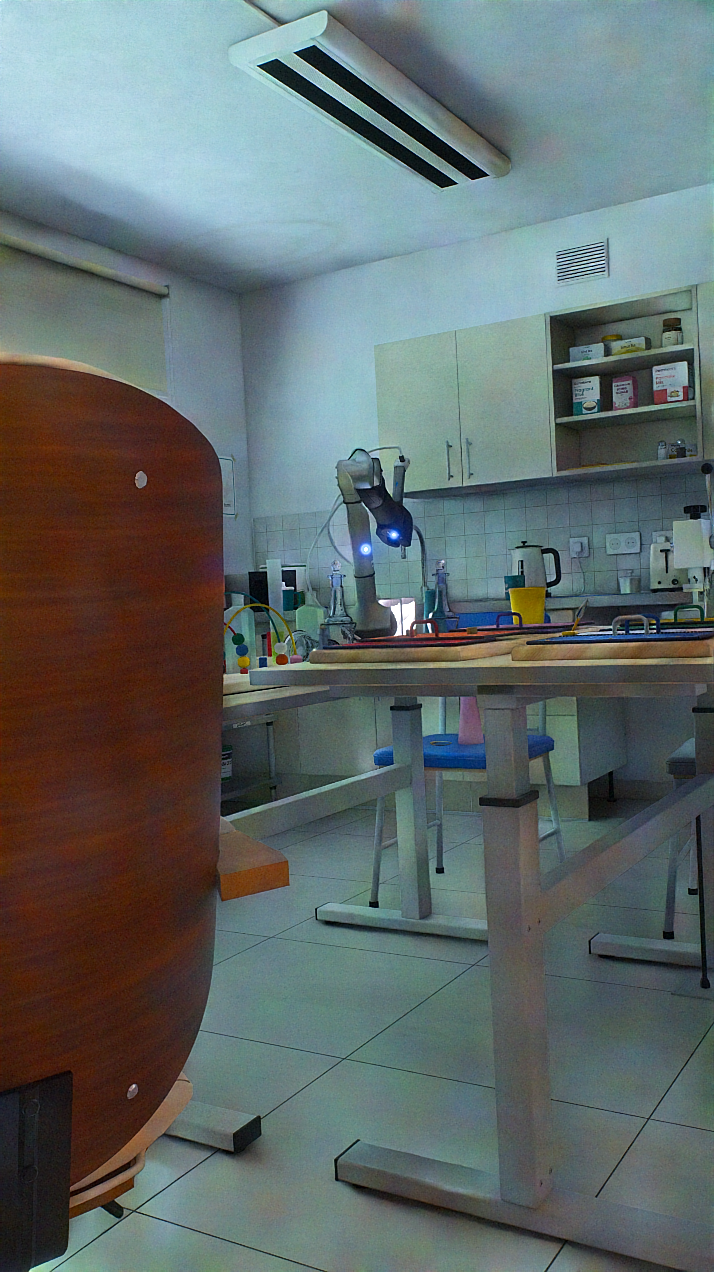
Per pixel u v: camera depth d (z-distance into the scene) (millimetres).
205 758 982
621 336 4549
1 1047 840
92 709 836
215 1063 2173
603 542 4707
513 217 4700
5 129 3613
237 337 5602
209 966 1075
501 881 1518
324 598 5441
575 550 4737
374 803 4761
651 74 3457
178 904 966
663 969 2579
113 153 3843
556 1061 2102
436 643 1564
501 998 1527
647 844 2030
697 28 3186
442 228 4794
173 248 4877
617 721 4617
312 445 5443
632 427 4594
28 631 789
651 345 4537
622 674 1328
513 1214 1535
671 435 4514
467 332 4638
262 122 3658
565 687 1462
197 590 921
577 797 4290
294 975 2668
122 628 845
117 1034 916
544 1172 1542
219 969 2741
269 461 5580
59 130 3641
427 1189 1603
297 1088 2042
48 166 3925
